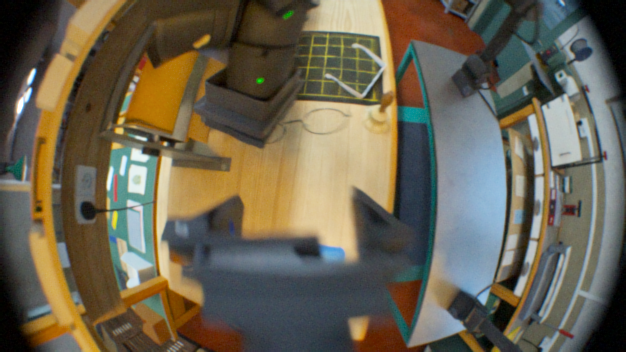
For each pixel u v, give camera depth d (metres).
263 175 0.510
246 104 0.132
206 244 0.077
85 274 0.156
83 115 0.169
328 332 0.059
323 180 0.490
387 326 1.235
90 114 0.194
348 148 0.488
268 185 0.506
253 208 0.507
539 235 0.394
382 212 0.115
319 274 0.068
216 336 1.407
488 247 0.449
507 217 1.013
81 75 1.645
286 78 0.148
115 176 0.613
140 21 0.222
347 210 0.478
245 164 0.519
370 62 0.494
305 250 0.080
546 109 0.312
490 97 0.478
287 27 0.099
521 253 0.691
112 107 0.211
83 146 0.192
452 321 0.440
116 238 0.594
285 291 0.067
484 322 0.242
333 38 0.514
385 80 0.488
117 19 0.129
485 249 0.451
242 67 0.120
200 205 0.529
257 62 0.117
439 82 0.513
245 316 0.059
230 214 0.113
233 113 0.139
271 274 0.068
